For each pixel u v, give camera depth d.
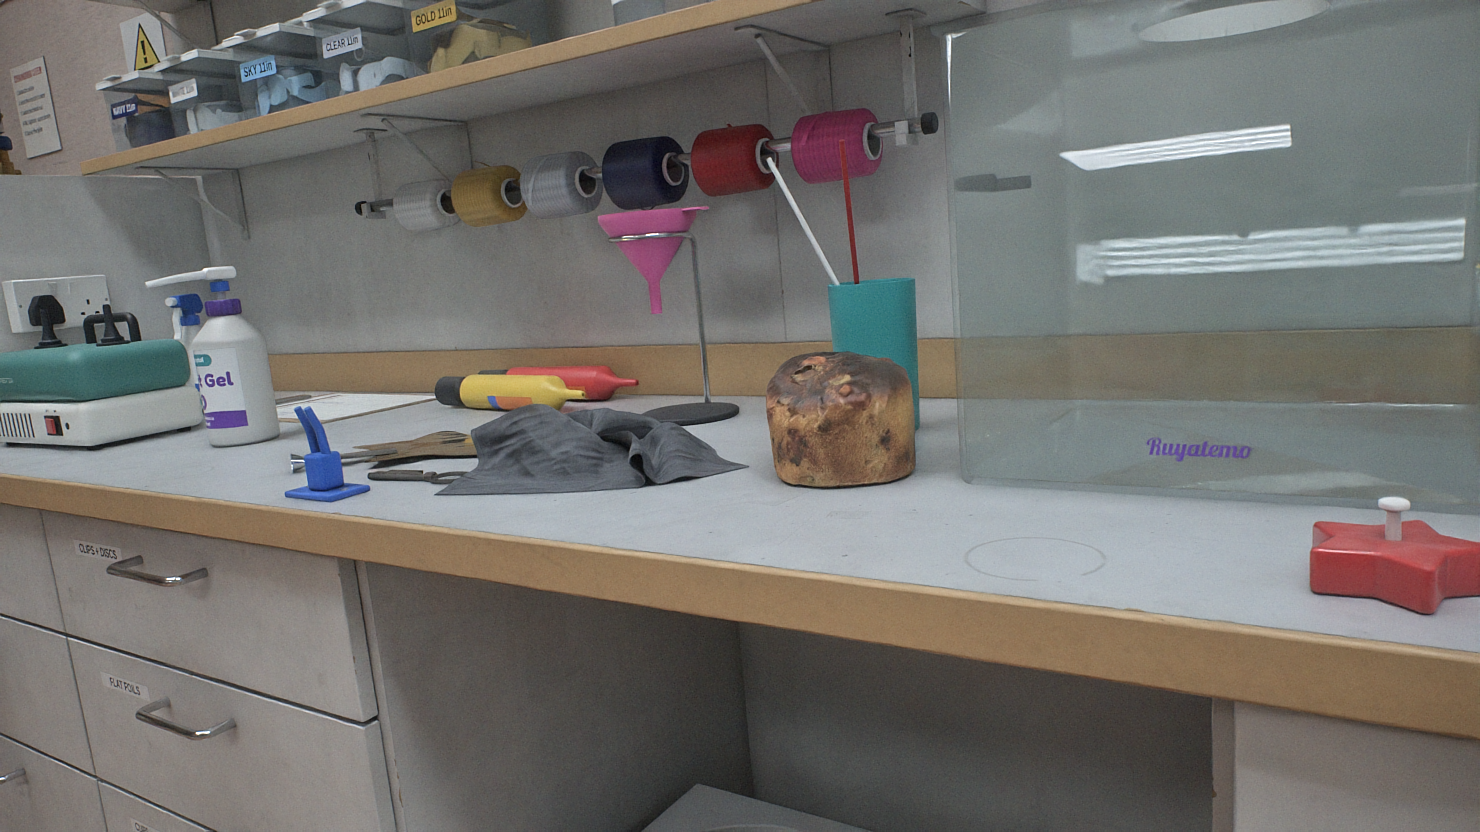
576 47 1.090
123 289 1.806
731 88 1.238
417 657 0.920
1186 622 0.466
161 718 1.027
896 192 1.146
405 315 1.654
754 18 0.987
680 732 1.277
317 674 0.910
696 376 1.341
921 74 1.104
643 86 1.309
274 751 0.979
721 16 0.986
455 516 0.789
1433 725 0.418
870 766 1.313
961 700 1.221
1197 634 0.463
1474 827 0.430
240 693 0.994
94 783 1.236
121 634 1.116
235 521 0.909
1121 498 0.681
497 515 0.781
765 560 0.612
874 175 1.156
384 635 0.889
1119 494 0.691
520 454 0.902
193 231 1.910
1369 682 0.428
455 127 1.510
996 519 0.657
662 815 1.187
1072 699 1.143
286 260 1.805
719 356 1.314
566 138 1.396
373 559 0.804
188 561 1.001
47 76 2.164
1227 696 0.461
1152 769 1.107
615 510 0.765
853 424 0.758
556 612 1.077
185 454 1.216
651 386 1.387
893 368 0.791
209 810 1.079
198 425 1.479
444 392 1.411
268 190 1.794
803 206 1.214
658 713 1.236
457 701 0.962
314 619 0.896
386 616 0.890
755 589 0.599
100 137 2.098
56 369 1.301
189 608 1.018
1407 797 0.442
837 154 1.042
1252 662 0.453
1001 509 0.679
